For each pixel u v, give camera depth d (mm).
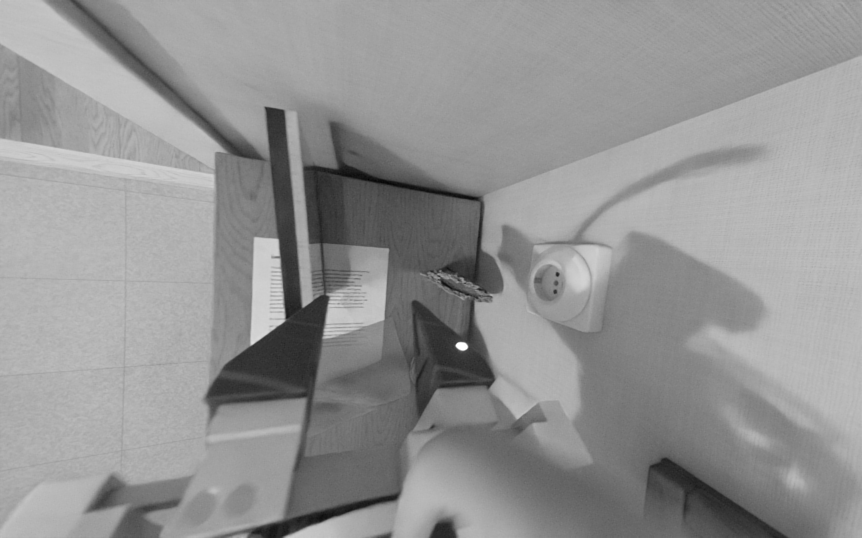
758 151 157
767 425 148
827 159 136
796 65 137
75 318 829
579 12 116
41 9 130
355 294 364
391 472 80
